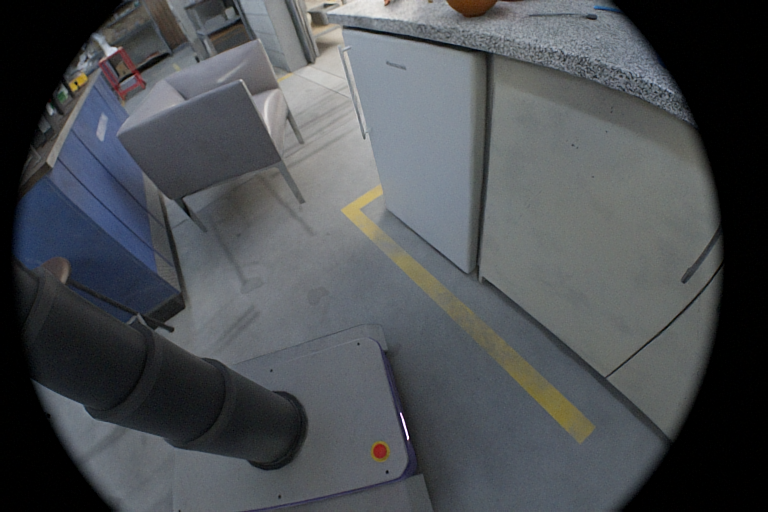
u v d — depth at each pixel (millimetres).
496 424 922
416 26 646
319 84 2818
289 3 2787
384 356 898
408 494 732
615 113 433
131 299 1317
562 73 468
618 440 799
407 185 1194
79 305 329
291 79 3086
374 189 1718
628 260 566
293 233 1659
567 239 682
